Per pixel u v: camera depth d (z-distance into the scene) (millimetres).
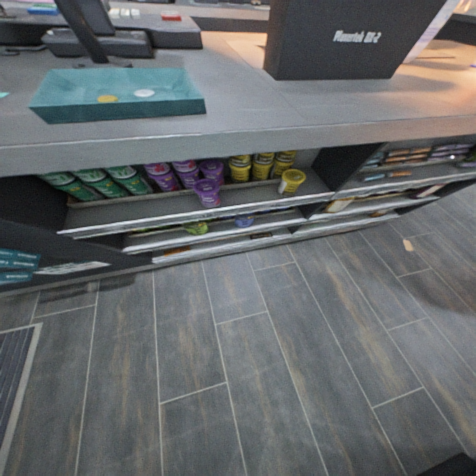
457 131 294
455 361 807
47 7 343
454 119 262
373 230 1206
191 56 346
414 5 241
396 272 1040
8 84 230
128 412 657
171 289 913
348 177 411
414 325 883
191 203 430
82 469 579
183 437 630
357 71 310
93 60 270
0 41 308
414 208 890
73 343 764
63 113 176
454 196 1454
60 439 612
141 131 185
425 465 626
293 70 286
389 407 706
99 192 406
